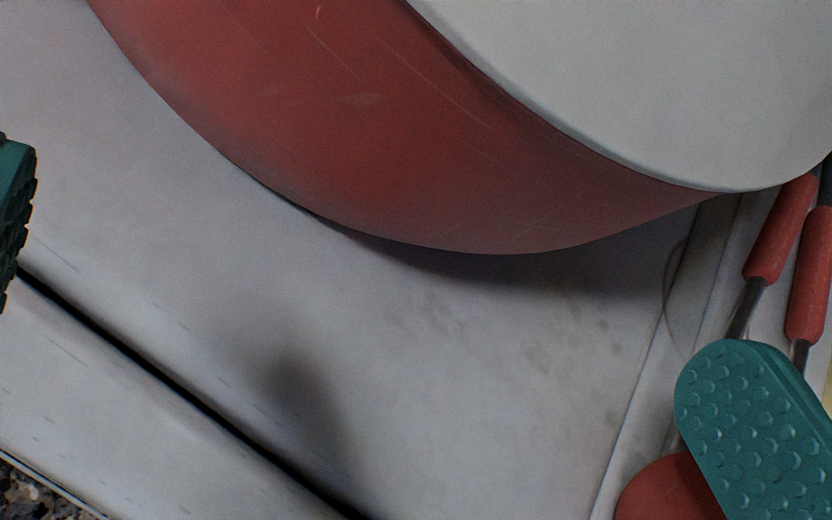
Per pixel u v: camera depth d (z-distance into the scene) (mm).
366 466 176
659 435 247
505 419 207
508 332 214
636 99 112
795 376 126
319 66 115
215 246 164
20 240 86
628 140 113
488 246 164
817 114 150
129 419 148
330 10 104
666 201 144
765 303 308
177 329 156
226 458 158
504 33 99
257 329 166
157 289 154
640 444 240
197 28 121
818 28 147
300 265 176
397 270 194
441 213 145
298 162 139
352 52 109
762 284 279
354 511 183
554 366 223
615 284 249
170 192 160
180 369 158
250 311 166
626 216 152
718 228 297
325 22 107
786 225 296
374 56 108
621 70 110
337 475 173
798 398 121
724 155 128
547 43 102
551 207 140
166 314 155
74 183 148
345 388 177
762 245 292
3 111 143
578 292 236
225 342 161
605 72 108
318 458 171
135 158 157
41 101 148
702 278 282
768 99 134
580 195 134
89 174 151
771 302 312
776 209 310
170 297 156
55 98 149
